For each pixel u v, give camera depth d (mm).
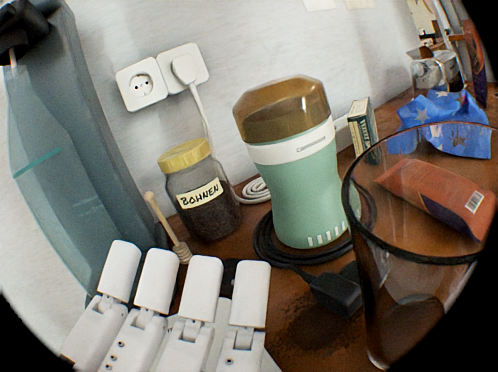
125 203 300
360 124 331
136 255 102
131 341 63
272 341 155
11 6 125
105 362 50
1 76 309
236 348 68
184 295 84
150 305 80
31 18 167
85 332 61
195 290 85
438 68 385
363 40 563
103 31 377
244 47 466
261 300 80
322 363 116
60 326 403
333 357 117
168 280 90
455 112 323
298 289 205
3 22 132
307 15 500
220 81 462
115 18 380
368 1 556
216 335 163
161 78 382
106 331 67
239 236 329
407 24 632
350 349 117
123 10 382
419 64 424
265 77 489
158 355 148
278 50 489
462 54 722
